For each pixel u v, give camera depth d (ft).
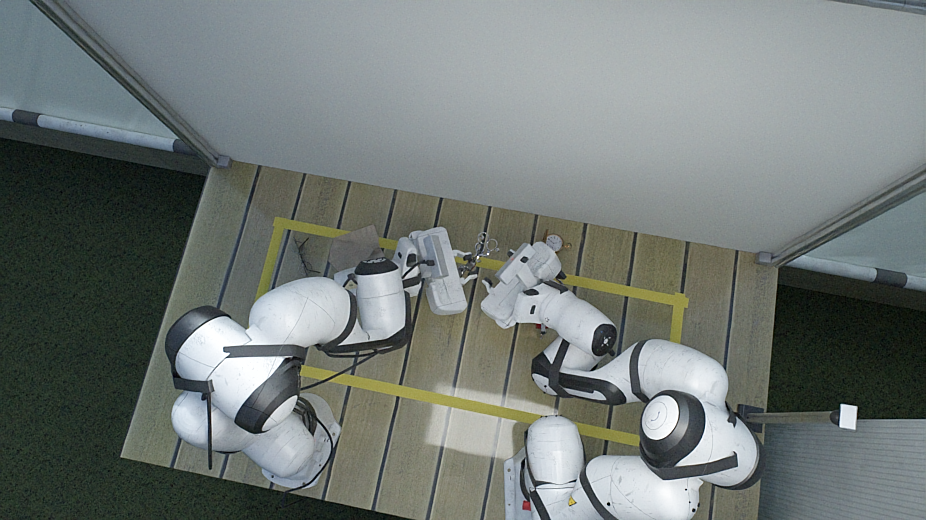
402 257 4.437
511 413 5.092
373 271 4.068
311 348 5.252
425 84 3.666
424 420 5.094
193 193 8.448
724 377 3.317
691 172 4.105
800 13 2.527
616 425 5.054
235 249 5.470
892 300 7.701
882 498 3.637
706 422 2.995
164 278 8.176
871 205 3.892
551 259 4.406
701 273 5.334
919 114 3.024
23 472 7.636
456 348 5.227
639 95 3.337
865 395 7.645
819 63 2.802
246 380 2.940
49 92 7.001
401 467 5.012
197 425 3.084
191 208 8.398
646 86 3.242
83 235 8.339
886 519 3.567
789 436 4.878
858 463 3.929
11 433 7.749
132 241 8.305
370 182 5.528
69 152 8.628
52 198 8.472
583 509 3.498
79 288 8.168
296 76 3.881
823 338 7.818
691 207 4.670
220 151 5.506
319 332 3.263
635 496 3.184
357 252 5.425
